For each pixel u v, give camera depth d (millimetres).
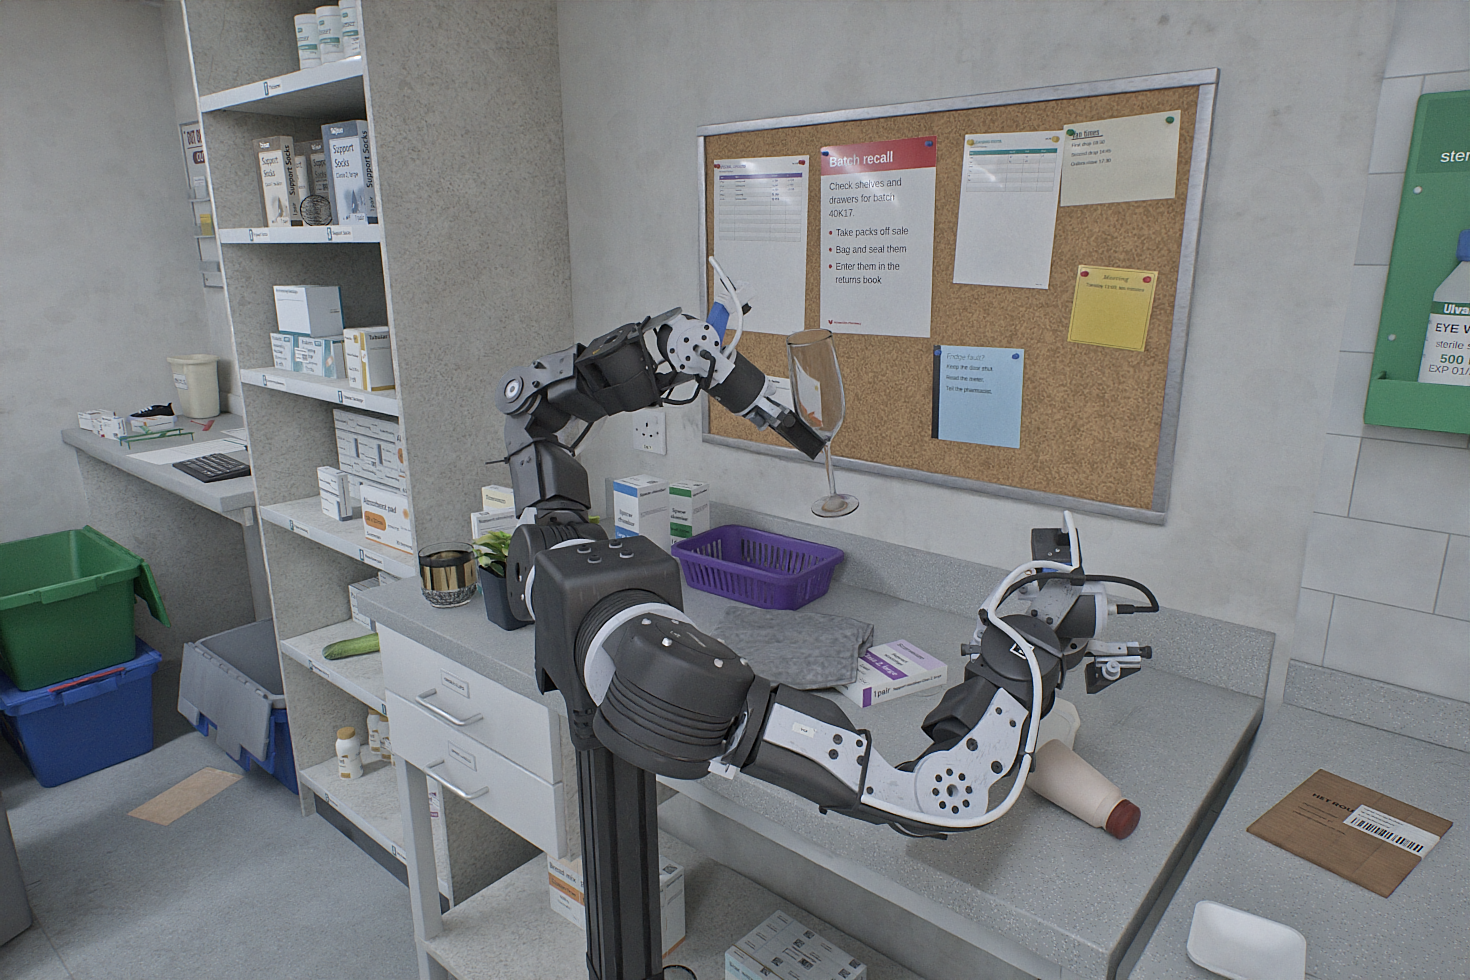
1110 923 815
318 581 2404
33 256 2884
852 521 1610
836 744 688
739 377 972
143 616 3275
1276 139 1090
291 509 2237
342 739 2382
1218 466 1204
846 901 1807
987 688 732
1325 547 1137
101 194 2993
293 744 2431
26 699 2501
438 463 1791
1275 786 1016
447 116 1687
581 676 770
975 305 1368
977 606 1459
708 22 1595
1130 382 1245
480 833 2022
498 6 1730
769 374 1651
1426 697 1093
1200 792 1006
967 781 693
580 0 1783
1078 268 1257
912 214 1403
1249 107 1101
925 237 1396
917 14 1347
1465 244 939
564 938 1776
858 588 1601
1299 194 1086
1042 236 1280
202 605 3422
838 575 1629
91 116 2939
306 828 2437
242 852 2343
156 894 2193
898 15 1366
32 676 2536
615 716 675
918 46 1356
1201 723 1149
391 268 1652
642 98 1730
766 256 1600
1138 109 1170
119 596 2652
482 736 1411
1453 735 1083
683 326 934
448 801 1942
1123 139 1188
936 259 1394
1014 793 666
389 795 2342
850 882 1789
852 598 1556
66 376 3001
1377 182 1030
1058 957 815
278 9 2107
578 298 1963
